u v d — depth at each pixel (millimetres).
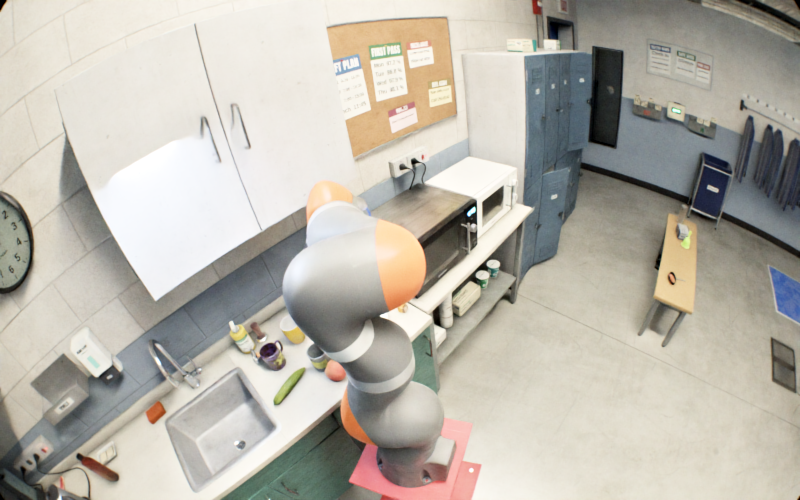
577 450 1434
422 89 1606
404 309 1320
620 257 2630
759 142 1903
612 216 3167
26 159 456
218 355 1254
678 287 1663
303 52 798
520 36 2145
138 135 562
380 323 550
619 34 2699
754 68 1502
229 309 1257
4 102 306
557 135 2142
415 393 675
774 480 545
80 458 579
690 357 1636
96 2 429
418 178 1866
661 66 2526
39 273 583
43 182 535
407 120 1614
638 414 1477
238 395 1211
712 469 949
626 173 3701
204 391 1096
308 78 848
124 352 915
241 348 1223
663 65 2497
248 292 1306
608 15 2639
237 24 624
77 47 461
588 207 3373
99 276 786
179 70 574
